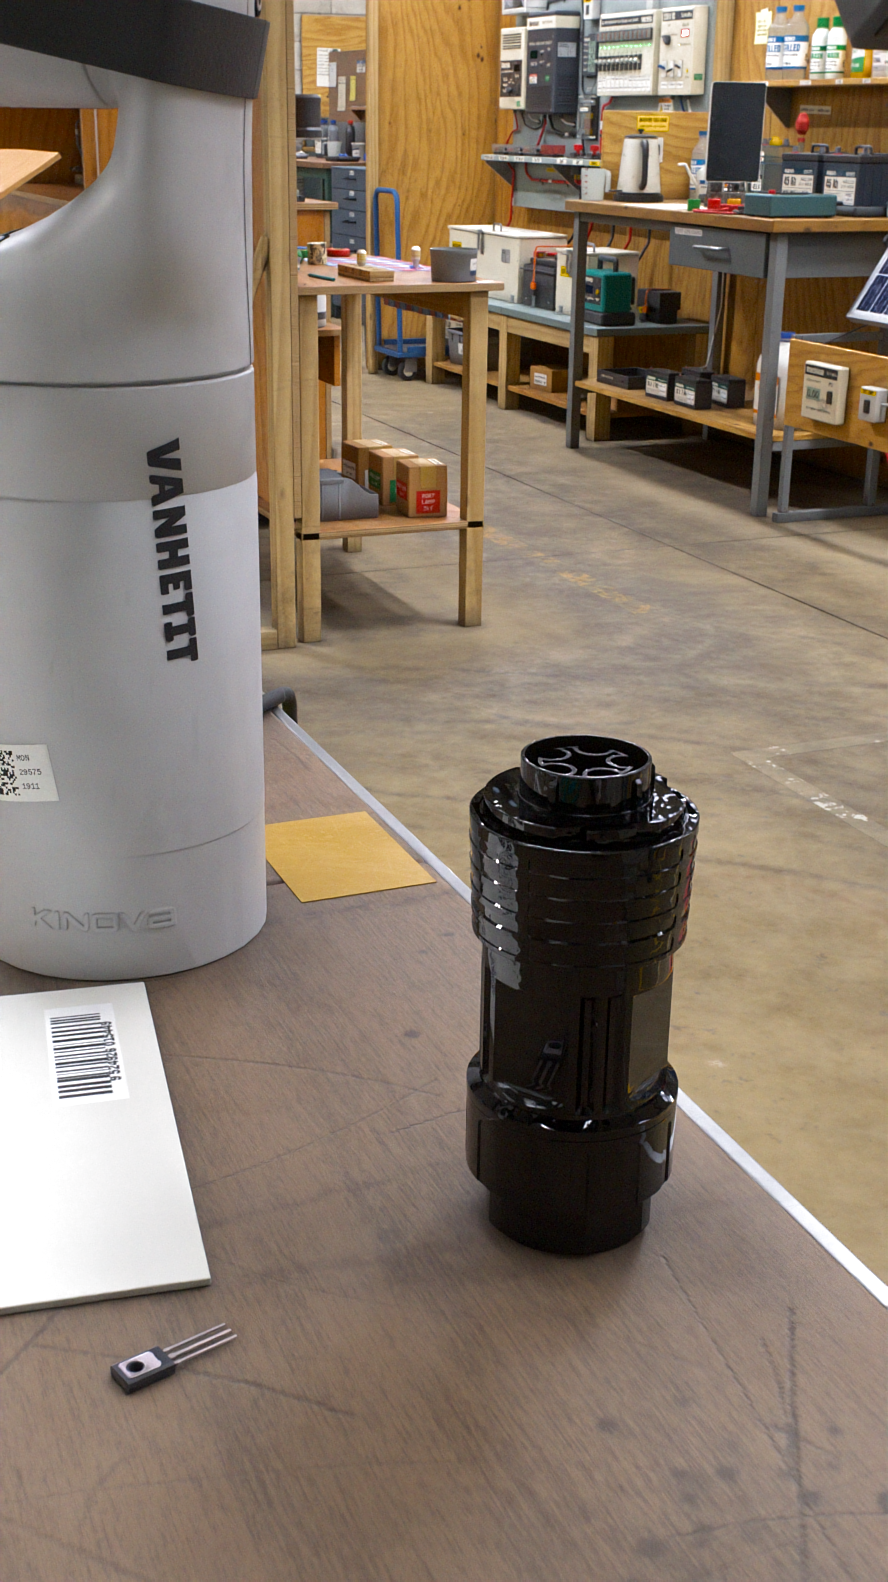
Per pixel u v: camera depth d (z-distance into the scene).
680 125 6.523
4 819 0.519
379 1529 0.325
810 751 3.509
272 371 3.914
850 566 4.989
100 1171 0.430
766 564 4.999
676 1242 0.409
